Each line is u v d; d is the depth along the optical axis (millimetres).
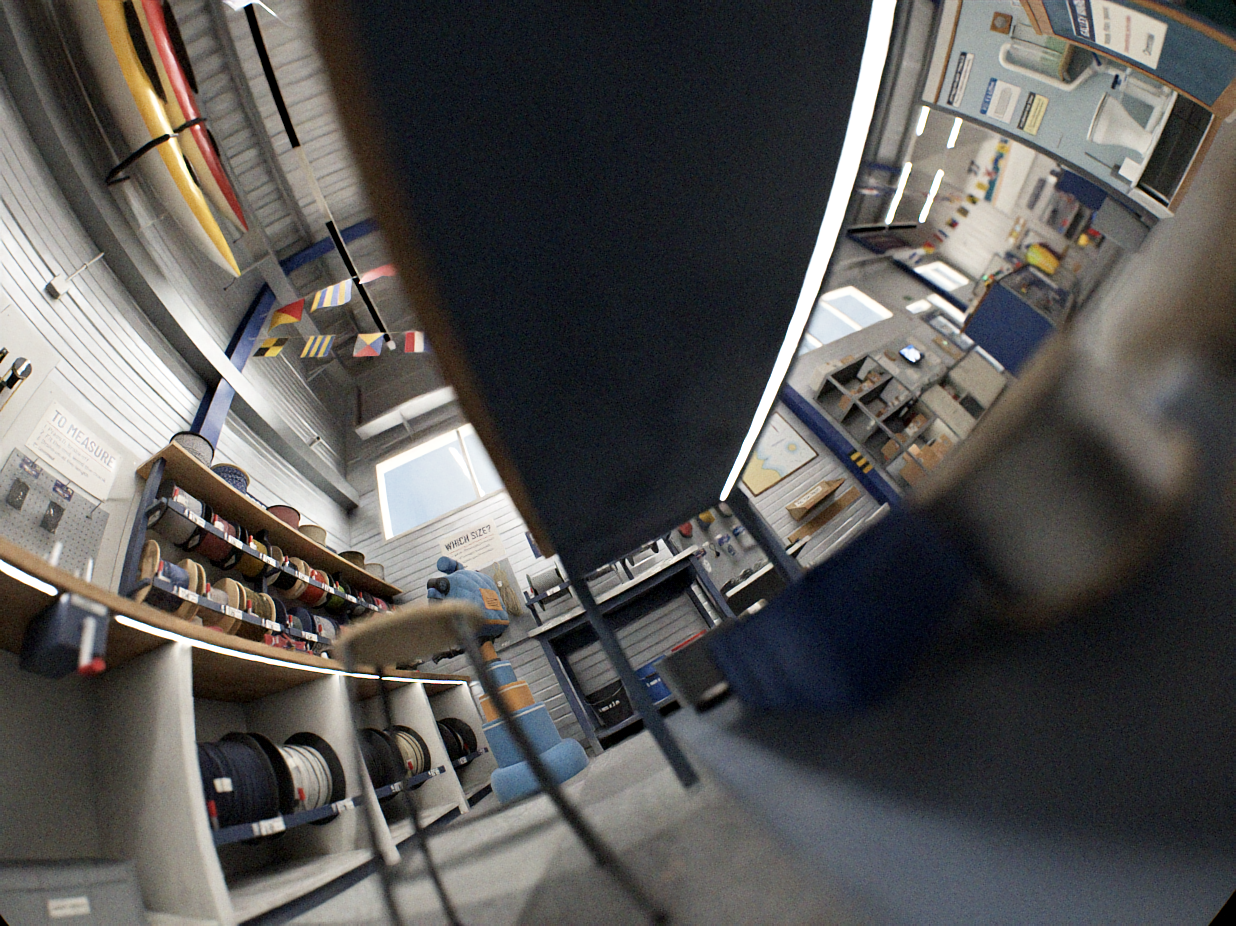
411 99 164
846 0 175
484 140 212
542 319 369
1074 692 77
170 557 972
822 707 319
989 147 4506
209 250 1466
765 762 292
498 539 3232
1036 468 156
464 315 324
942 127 5289
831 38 214
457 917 325
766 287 500
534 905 371
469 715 2265
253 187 2529
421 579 3001
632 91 223
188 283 1598
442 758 1531
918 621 296
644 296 411
